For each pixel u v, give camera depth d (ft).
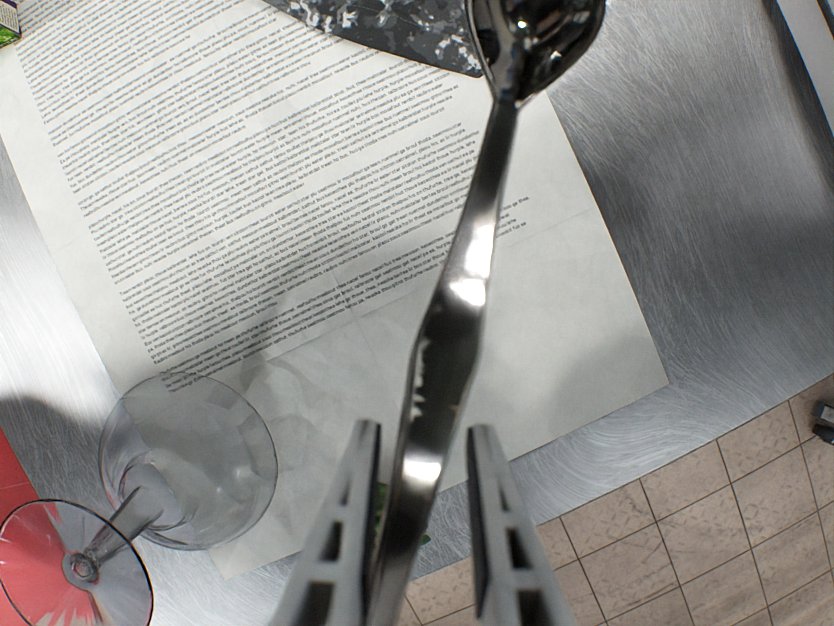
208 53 1.054
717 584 4.381
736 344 1.127
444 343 0.359
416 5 0.999
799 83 1.059
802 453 4.240
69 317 1.120
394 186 1.088
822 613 4.441
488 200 0.399
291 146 1.078
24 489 1.441
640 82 1.062
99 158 1.079
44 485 1.168
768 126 1.071
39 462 1.161
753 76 1.058
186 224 1.096
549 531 4.305
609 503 4.278
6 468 1.434
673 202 1.092
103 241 1.100
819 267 1.107
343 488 0.292
